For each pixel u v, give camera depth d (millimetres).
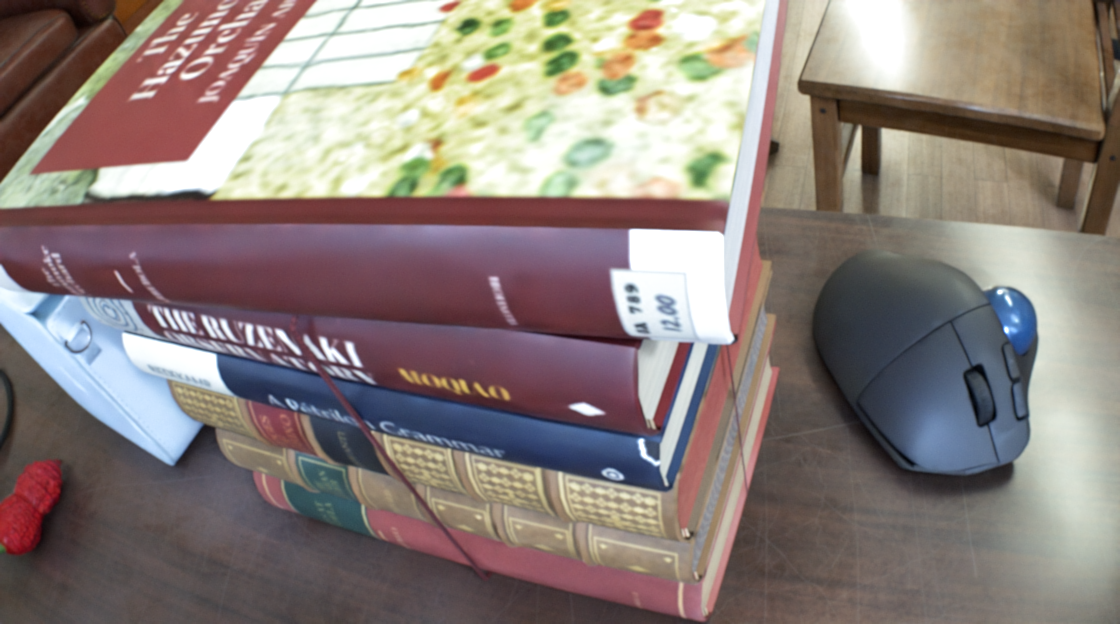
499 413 228
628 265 163
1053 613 274
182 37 281
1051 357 347
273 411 291
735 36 196
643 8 213
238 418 303
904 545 312
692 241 157
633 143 177
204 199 204
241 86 239
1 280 246
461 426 235
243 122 224
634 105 186
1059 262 379
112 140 242
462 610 339
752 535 332
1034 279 376
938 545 307
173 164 220
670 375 220
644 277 163
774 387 373
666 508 238
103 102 265
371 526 345
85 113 264
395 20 241
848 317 353
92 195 223
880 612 296
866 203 1465
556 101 193
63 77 2127
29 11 2229
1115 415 319
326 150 203
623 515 247
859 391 343
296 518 387
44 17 2074
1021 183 1409
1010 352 311
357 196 187
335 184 193
